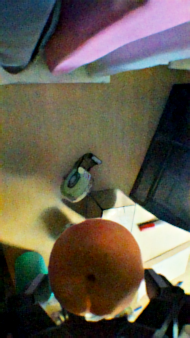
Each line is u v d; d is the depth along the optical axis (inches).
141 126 16.23
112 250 4.84
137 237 20.83
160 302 3.25
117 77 14.02
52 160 14.28
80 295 4.73
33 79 11.75
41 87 12.35
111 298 4.51
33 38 4.78
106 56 9.05
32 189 14.45
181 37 4.94
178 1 2.52
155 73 15.07
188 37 4.74
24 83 11.89
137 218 19.79
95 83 13.57
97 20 4.19
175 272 26.81
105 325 3.04
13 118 12.34
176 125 14.87
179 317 3.64
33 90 12.23
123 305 4.68
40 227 15.81
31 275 13.59
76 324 3.12
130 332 2.40
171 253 24.44
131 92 14.85
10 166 13.28
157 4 2.73
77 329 2.97
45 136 13.51
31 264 14.64
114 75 13.89
